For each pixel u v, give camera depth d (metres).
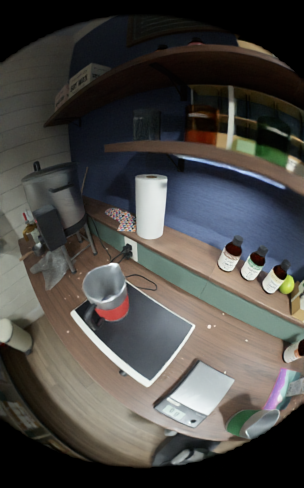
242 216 0.386
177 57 0.100
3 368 0.427
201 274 0.415
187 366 0.294
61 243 0.429
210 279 0.399
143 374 0.248
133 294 0.456
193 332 0.387
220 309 0.440
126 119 0.458
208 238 0.518
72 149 0.820
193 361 0.305
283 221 0.285
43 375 0.633
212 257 0.464
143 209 0.479
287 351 0.194
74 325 0.399
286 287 0.272
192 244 0.523
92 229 0.816
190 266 0.434
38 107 0.453
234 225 0.421
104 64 0.281
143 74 0.198
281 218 0.288
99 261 0.657
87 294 0.326
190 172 0.436
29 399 0.326
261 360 0.237
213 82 0.180
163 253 0.487
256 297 0.315
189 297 0.500
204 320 0.418
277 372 0.160
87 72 0.235
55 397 0.479
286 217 0.273
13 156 0.531
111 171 0.686
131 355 0.293
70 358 0.858
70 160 0.894
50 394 0.487
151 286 0.548
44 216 0.345
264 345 0.280
